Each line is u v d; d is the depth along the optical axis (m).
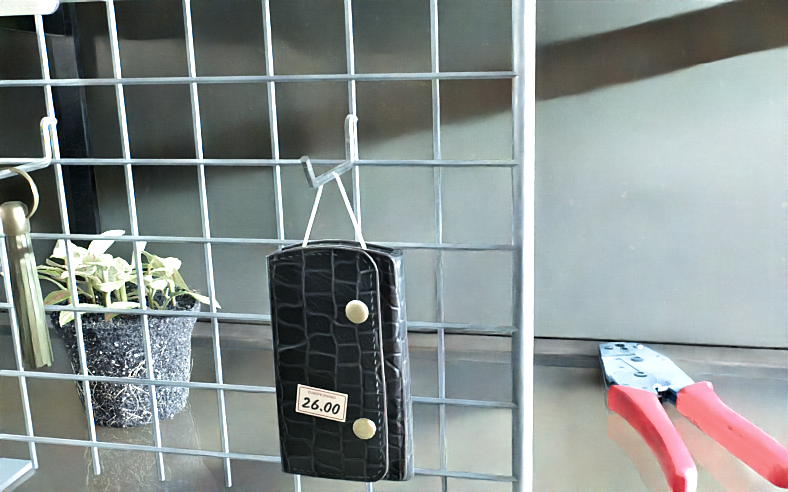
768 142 0.665
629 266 0.712
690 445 0.728
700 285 0.704
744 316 0.702
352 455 0.400
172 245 0.799
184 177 0.779
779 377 0.672
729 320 0.705
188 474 0.846
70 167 0.793
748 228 0.684
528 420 0.425
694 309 0.709
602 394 0.734
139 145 0.781
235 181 0.769
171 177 0.782
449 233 0.739
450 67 0.704
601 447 0.746
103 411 0.593
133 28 0.755
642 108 0.679
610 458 0.747
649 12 0.661
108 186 0.798
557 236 0.719
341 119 0.734
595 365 0.702
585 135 0.694
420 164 0.404
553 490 0.766
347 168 0.398
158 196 0.790
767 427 0.710
